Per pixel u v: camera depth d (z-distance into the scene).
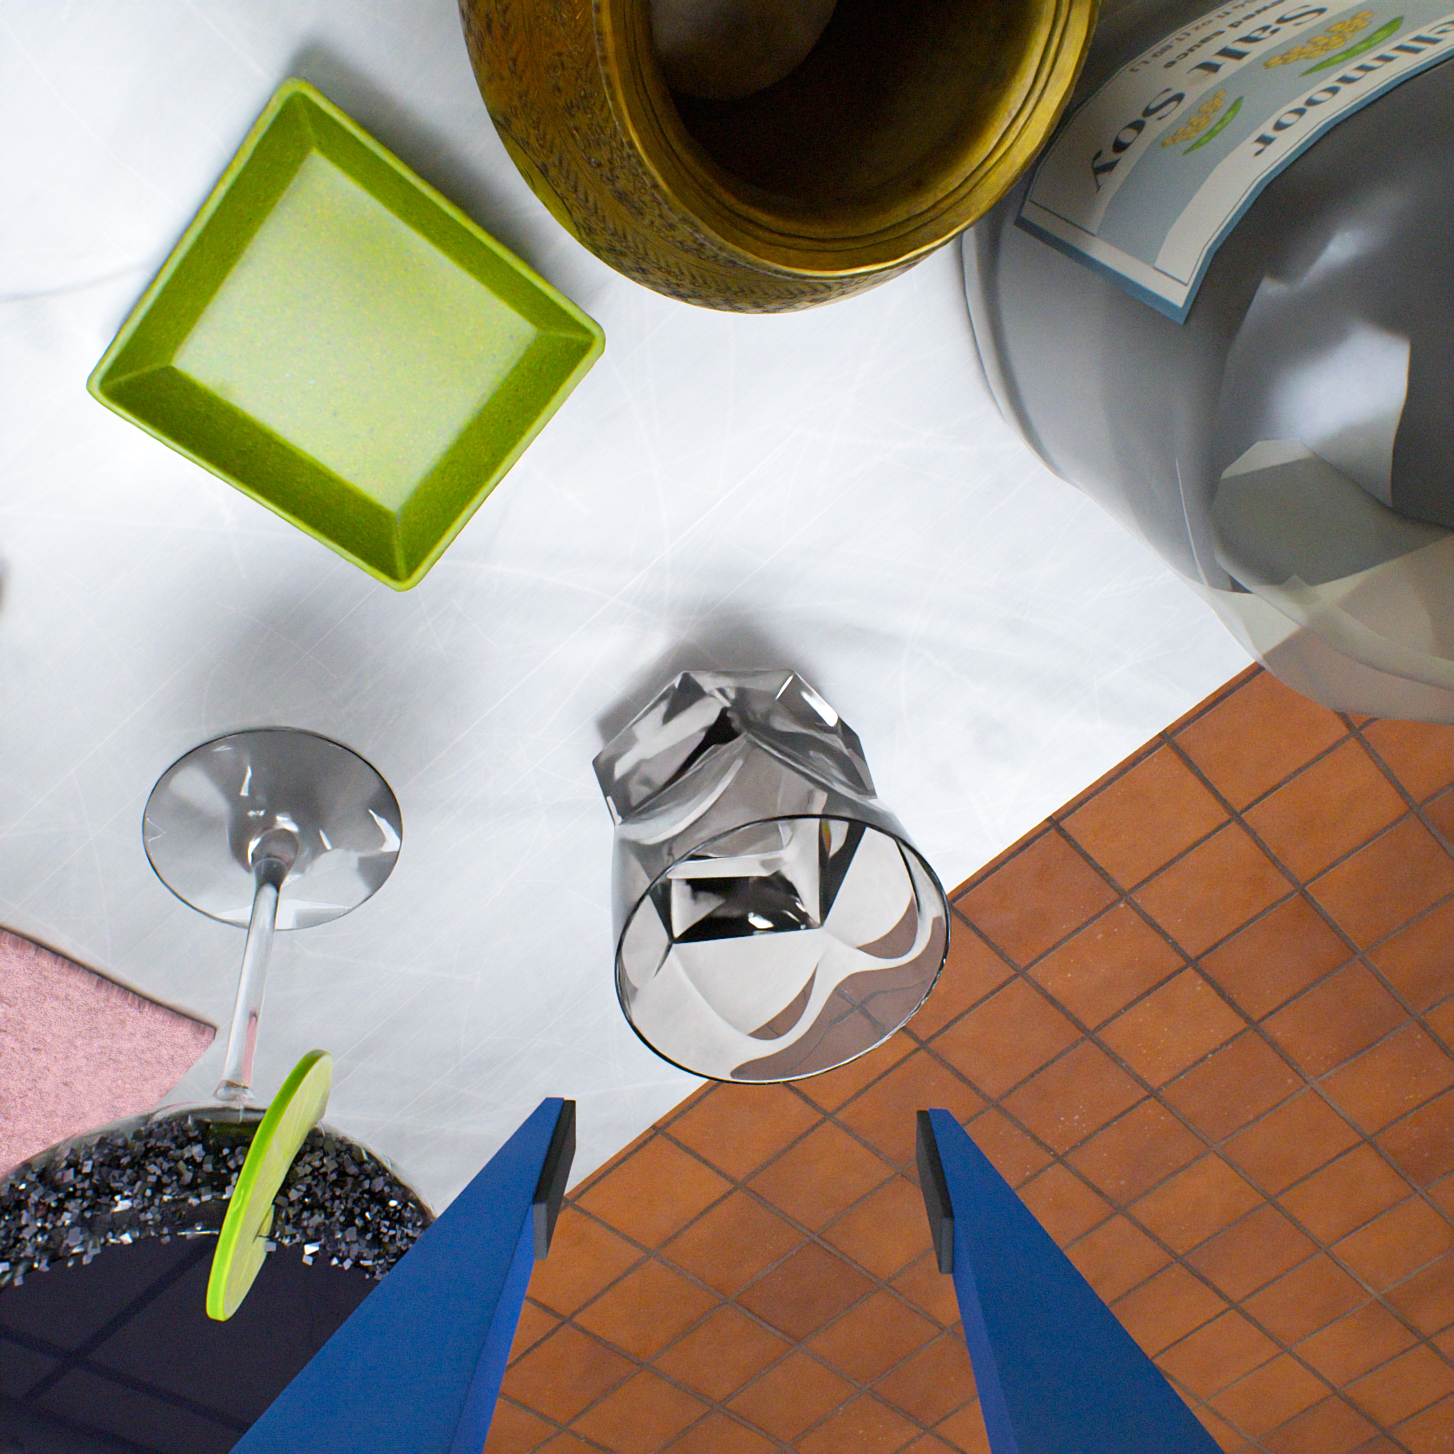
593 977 0.468
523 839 0.434
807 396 0.376
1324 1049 1.927
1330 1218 2.116
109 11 0.307
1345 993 1.877
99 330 0.338
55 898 0.416
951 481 0.396
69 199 0.324
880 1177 1.916
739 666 0.416
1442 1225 2.163
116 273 0.333
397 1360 0.171
